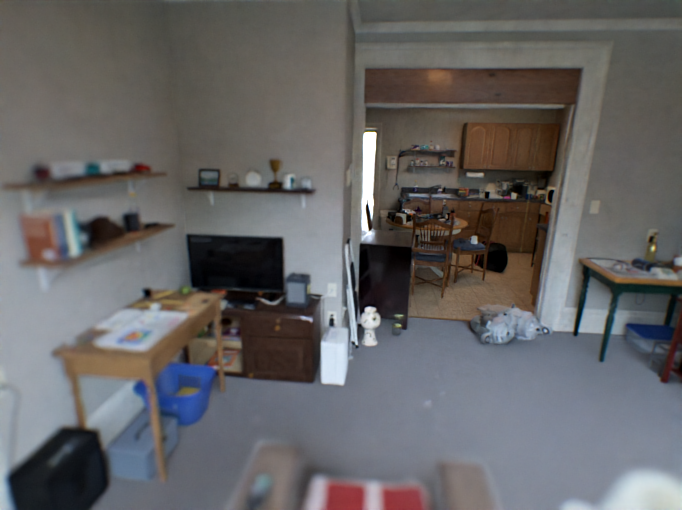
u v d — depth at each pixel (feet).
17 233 5.470
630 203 11.323
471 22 10.368
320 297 9.840
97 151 6.928
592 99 10.658
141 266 8.358
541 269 12.625
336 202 9.560
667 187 11.107
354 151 11.678
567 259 11.875
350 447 7.502
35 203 5.576
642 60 10.337
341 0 8.371
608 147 10.985
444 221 16.724
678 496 2.542
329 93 8.901
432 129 22.347
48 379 6.099
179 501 6.306
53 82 5.951
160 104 8.797
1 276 5.266
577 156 11.083
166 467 6.965
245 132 9.331
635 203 11.309
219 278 9.716
